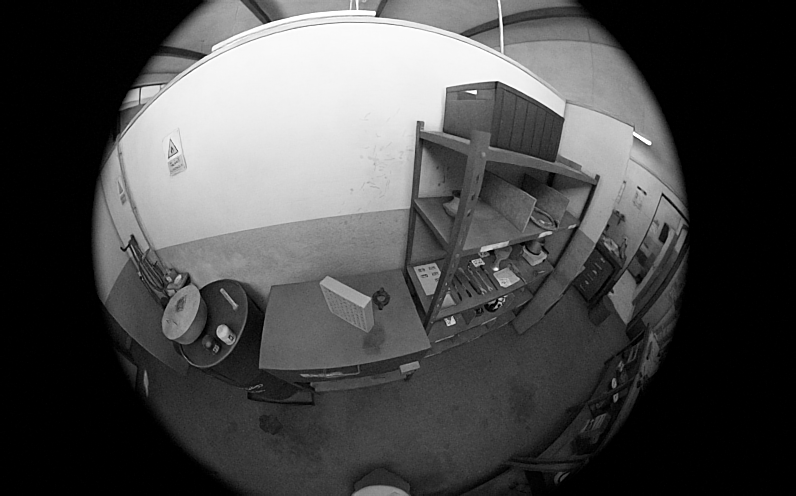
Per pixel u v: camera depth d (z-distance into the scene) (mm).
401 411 1002
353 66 474
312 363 596
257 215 713
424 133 622
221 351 484
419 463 610
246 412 728
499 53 475
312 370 595
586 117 547
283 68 400
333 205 800
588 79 906
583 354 1018
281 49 344
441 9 1446
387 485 337
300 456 559
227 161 527
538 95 631
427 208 787
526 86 597
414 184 801
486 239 617
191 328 404
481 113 418
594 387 611
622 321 1043
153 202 400
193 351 413
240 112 438
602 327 1167
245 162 564
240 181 599
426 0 1228
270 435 637
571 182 853
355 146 672
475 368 1263
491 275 1063
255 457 387
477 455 587
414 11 1645
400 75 531
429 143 734
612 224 1392
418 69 524
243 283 909
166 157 345
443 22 1927
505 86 319
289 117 528
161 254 563
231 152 515
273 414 811
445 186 885
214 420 486
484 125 422
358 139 658
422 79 554
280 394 839
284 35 307
